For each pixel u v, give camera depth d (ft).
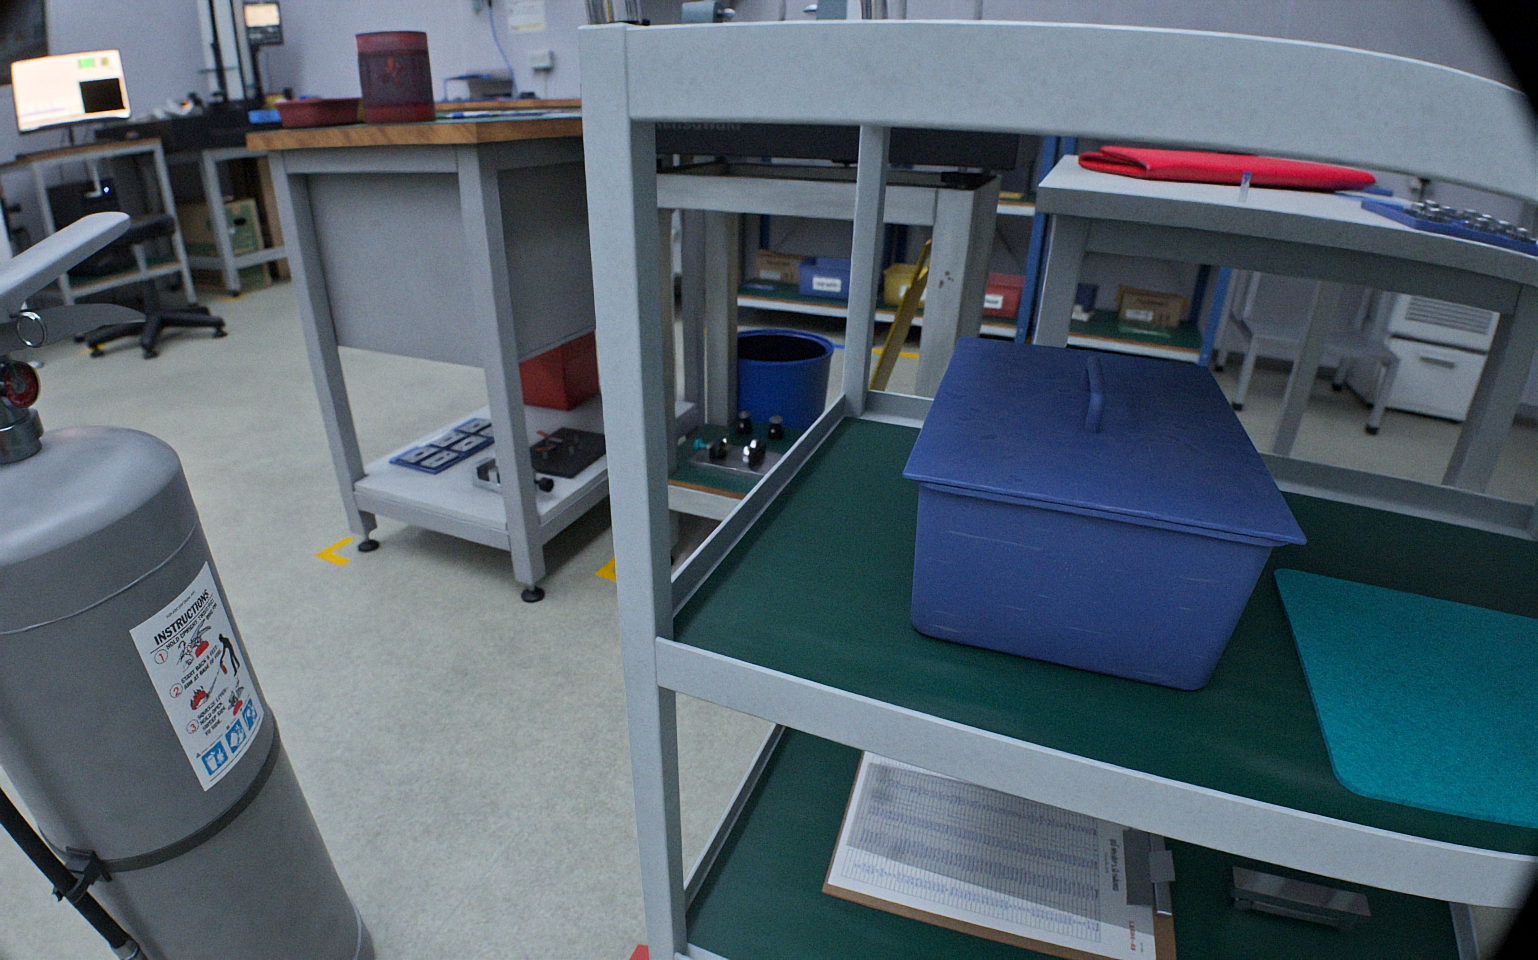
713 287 4.897
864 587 1.819
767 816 2.525
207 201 11.231
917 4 8.858
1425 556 1.947
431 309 4.061
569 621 4.386
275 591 4.597
